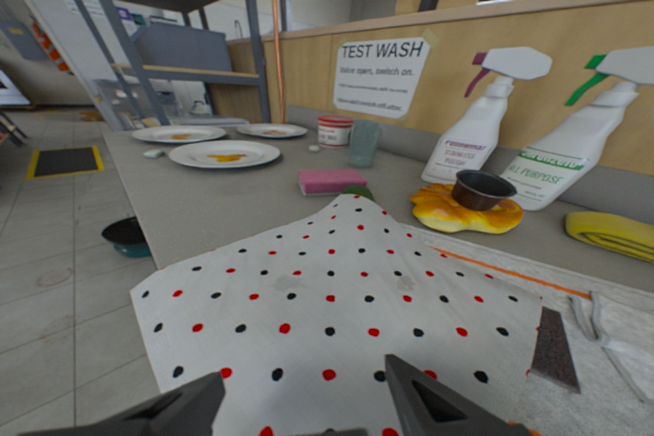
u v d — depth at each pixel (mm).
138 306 190
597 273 250
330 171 396
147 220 281
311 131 842
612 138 355
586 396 143
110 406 708
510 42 385
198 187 370
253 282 206
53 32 2518
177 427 67
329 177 371
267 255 239
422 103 539
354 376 144
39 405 699
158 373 148
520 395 141
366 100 645
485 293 201
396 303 186
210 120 1056
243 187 382
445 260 242
